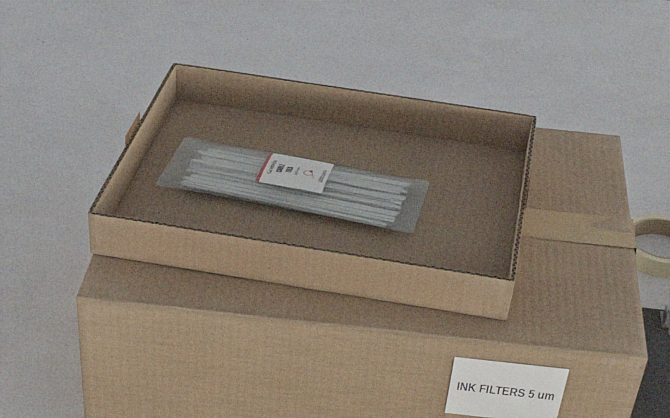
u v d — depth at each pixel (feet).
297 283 4.048
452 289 3.955
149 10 6.709
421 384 4.075
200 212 4.295
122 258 4.123
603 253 4.295
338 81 6.292
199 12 6.725
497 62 6.524
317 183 4.312
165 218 4.260
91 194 5.479
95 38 6.460
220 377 4.130
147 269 4.090
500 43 6.672
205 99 4.794
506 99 6.261
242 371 4.105
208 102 4.800
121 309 3.990
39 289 4.997
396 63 6.455
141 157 4.475
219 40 6.520
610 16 6.968
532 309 4.053
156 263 4.100
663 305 5.155
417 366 4.028
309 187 4.297
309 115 4.758
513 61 6.541
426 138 4.716
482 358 3.984
